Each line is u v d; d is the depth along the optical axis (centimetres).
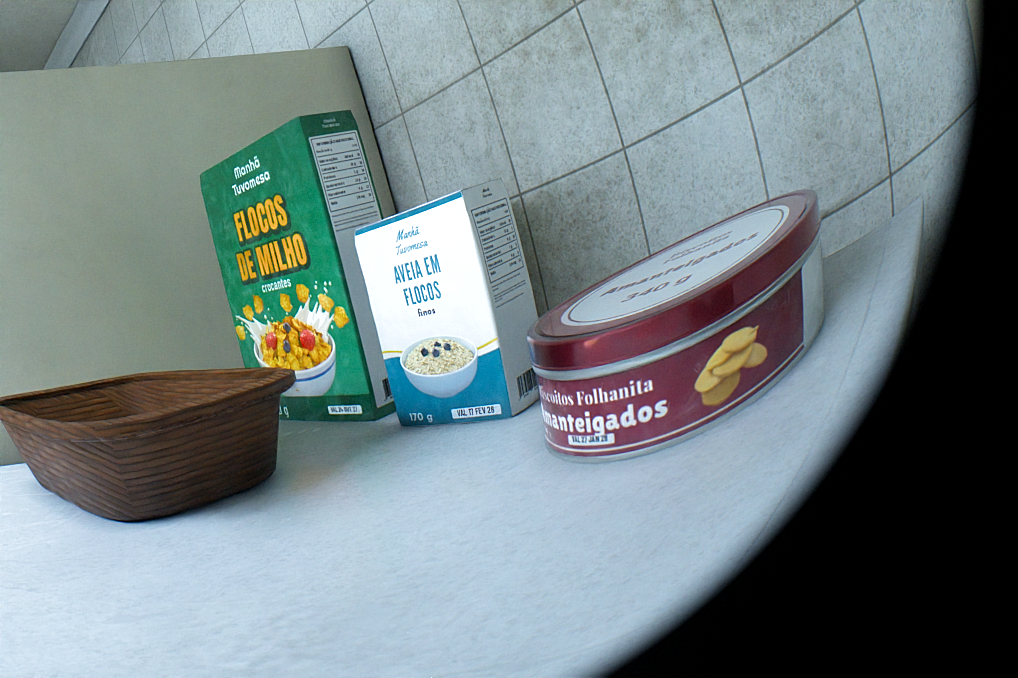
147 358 67.3
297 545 25.1
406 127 85.7
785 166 38.3
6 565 26.3
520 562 15.1
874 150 28.3
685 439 17.5
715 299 19.1
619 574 10.2
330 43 99.9
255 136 84.3
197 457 35.4
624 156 55.9
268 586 20.6
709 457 14.3
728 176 44.3
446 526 21.8
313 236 55.6
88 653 15.2
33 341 64.1
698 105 48.2
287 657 13.4
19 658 14.4
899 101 25.9
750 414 15.1
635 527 12.9
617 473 18.7
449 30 78.7
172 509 33.9
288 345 57.8
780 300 17.5
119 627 17.9
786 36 39.3
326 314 53.6
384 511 26.6
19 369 62.1
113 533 31.8
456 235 40.9
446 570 17.2
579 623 8.5
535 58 66.9
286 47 110.2
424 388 41.5
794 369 15.5
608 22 58.2
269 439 38.4
